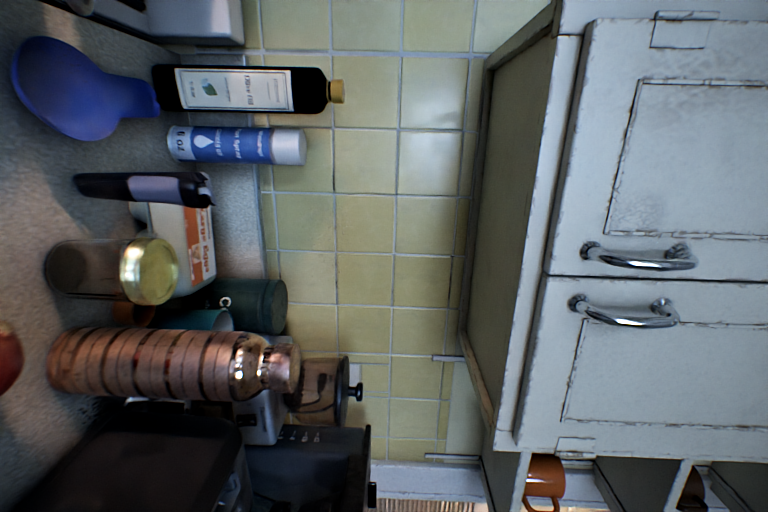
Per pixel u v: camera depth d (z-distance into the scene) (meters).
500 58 0.521
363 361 0.804
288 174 0.675
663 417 0.443
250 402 0.555
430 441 0.871
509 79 0.516
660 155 0.344
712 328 0.401
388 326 0.773
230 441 0.427
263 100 0.539
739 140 0.338
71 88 0.397
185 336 0.400
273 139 0.570
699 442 0.453
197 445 0.414
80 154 0.418
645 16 0.325
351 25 0.593
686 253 0.356
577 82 0.338
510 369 0.451
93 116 0.420
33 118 0.363
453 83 0.615
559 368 0.425
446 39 0.595
